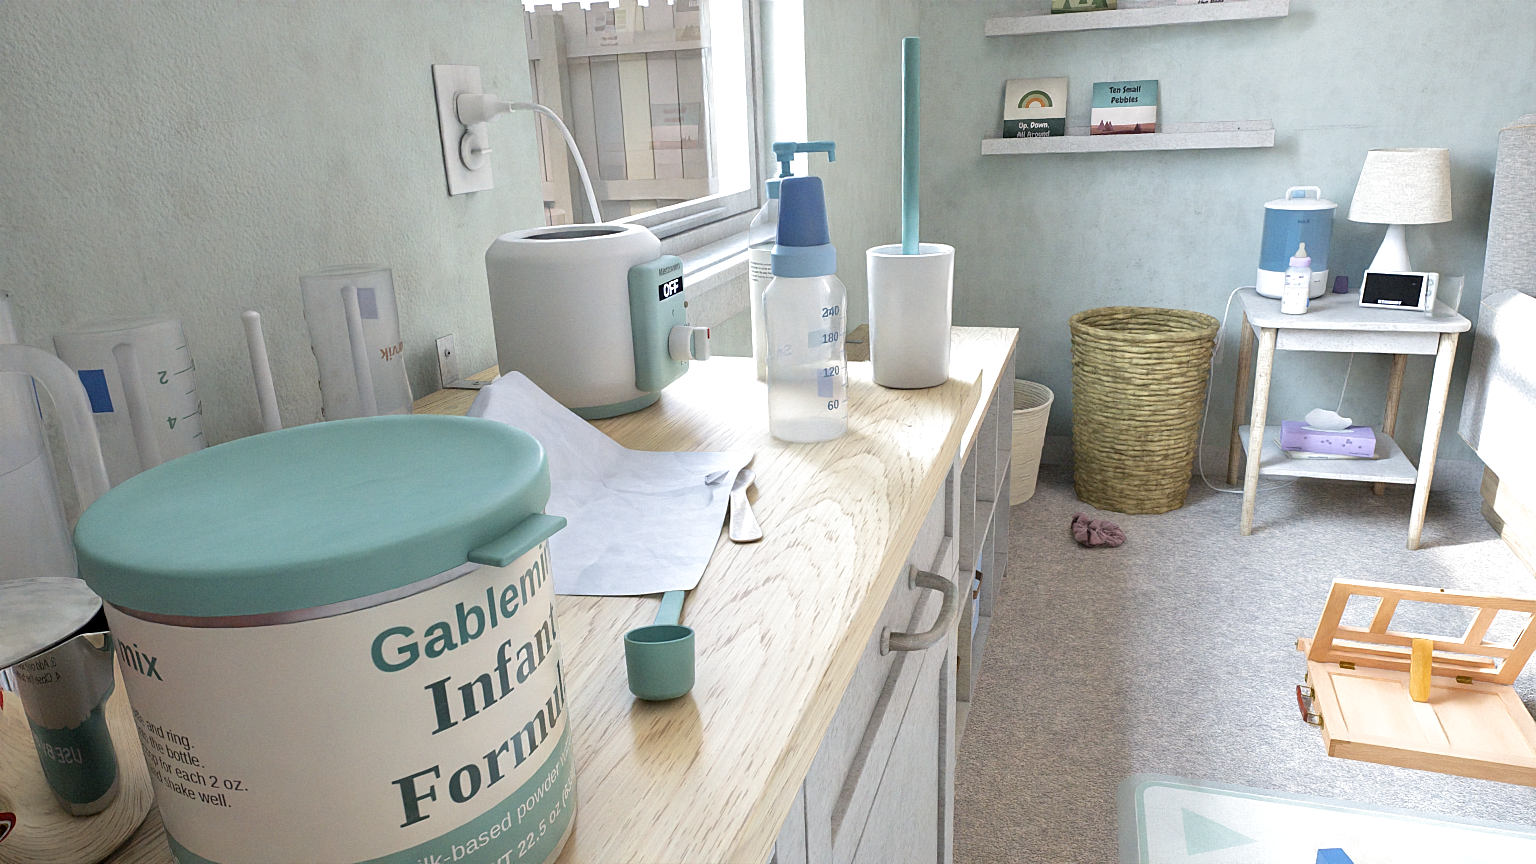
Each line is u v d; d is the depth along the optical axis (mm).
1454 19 2532
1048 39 2850
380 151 835
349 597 249
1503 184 2488
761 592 498
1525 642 1781
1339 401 2859
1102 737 1844
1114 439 2748
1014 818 1649
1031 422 2800
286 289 749
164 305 653
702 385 875
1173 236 2900
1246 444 2757
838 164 2197
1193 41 2734
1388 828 1577
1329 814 1613
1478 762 1681
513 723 294
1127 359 2651
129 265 628
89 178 600
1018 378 3174
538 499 295
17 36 556
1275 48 2677
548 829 315
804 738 397
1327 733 1779
